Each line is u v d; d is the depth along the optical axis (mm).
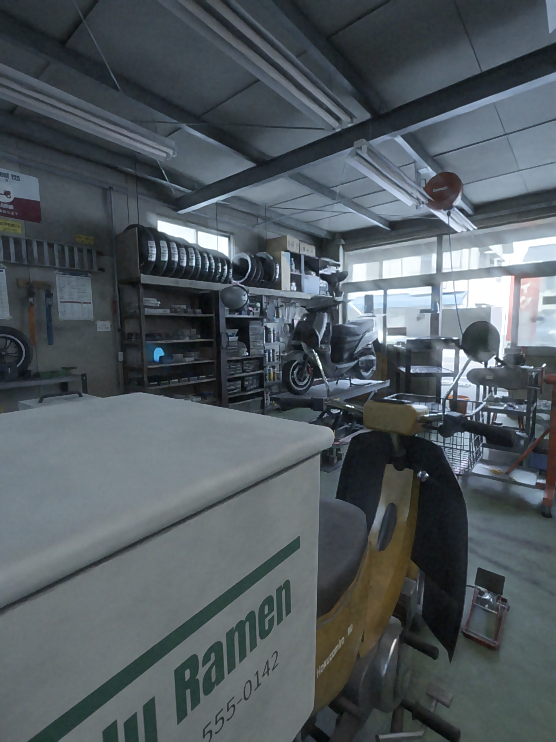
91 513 229
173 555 264
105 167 3420
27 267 2982
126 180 3576
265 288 4735
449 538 1112
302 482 386
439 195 3252
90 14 1776
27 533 208
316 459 405
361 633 794
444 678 1233
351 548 700
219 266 4001
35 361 3065
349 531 748
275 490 351
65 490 263
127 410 528
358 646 777
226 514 302
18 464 317
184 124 2516
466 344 882
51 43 1923
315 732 881
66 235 3192
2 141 2812
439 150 3220
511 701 1154
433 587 1112
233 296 3802
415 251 6251
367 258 6821
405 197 3184
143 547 244
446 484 1133
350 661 738
